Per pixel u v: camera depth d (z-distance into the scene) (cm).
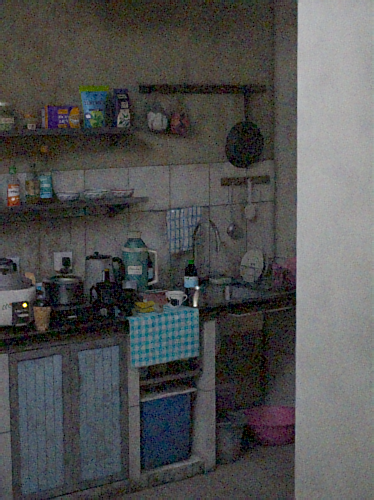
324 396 219.6
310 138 216.8
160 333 484.4
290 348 580.3
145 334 479.4
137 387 484.3
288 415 577.8
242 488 493.4
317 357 220.4
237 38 565.0
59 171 508.3
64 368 460.6
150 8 530.8
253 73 573.7
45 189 494.4
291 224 581.1
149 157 539.2
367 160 204.9
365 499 212.5
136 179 534.7
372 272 206.2
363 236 207.3
